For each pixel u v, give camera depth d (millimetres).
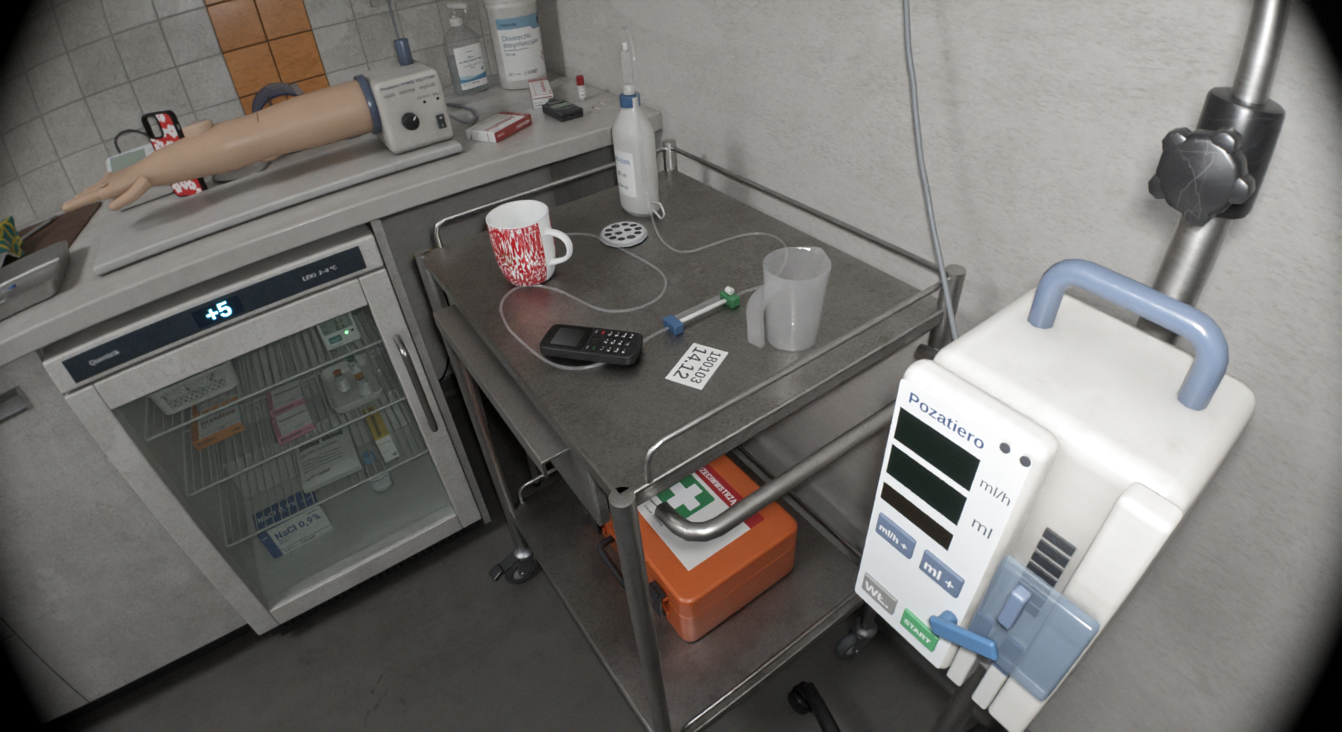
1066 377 285
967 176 768
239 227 985
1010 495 272
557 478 1712
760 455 1498
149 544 1081
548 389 691
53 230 1080
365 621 1402
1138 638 795
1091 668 886
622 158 959
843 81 868
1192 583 700
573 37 1448
